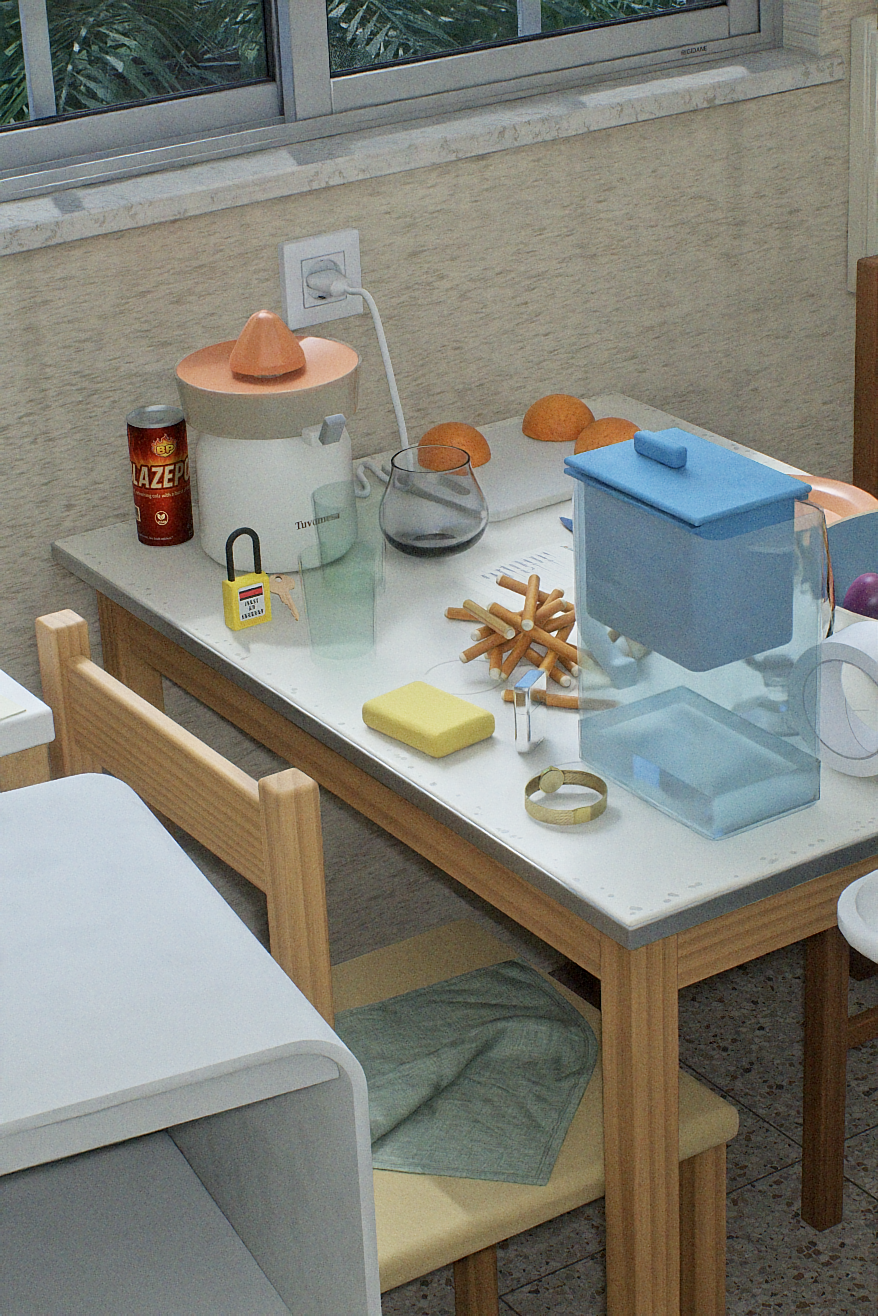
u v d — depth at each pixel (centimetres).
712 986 323.1
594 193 281.8
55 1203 189.9
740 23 293.4
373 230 268.5
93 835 176.8
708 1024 315.8
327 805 288.7
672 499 195.1
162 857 174.2
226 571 250.7
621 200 284.0
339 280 262.9
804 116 293.8
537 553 250.6
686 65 290.6
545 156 276.9
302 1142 167.9
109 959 162.7
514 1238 281.0
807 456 310.3
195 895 169.7
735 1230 280.6
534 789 208.0
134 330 257.5
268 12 265.7
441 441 267.8
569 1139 216.2
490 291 278.6
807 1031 271.7
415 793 211.8
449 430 268.5
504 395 283.9
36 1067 152.5
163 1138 196.5
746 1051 310.4
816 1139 275.3
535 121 272.4
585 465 201.8
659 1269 209.1
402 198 269.1
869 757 207.6
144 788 205.5
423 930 301.8
